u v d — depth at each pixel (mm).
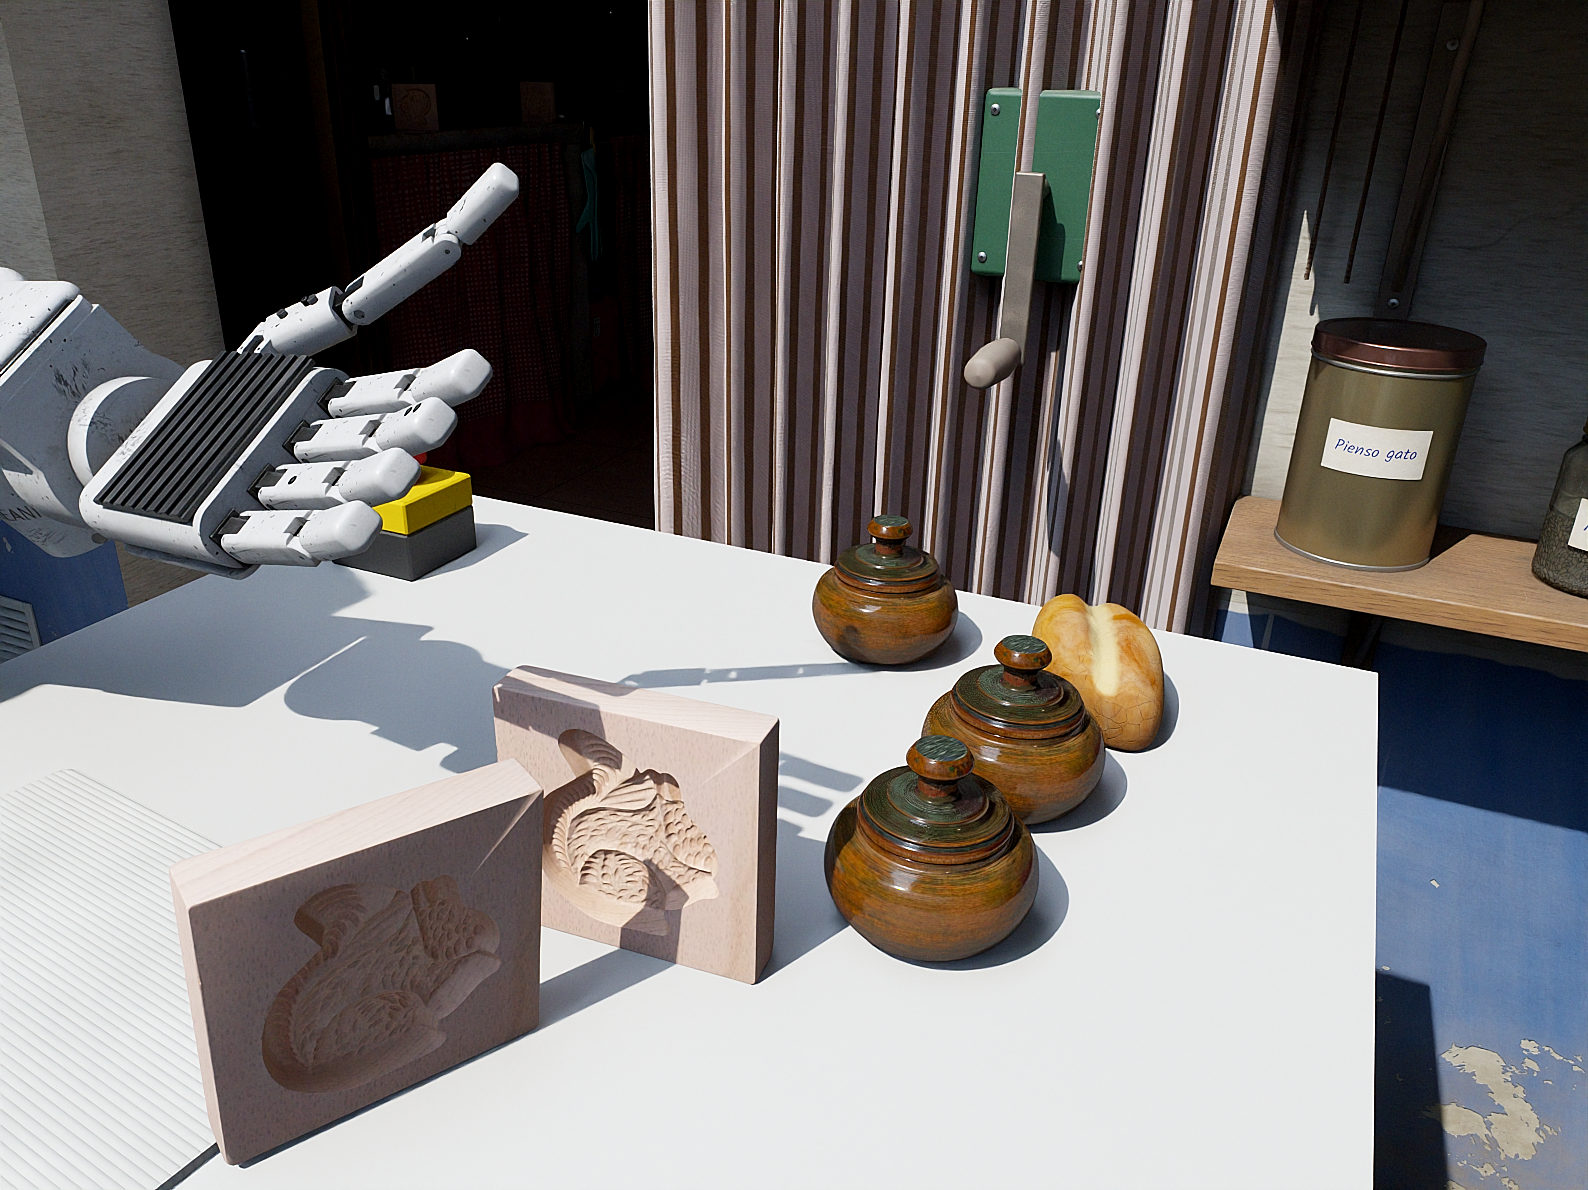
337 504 372
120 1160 370
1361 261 925
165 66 1617
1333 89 892
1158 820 557
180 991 436
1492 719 1008
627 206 3751
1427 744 1038
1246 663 706
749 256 1069
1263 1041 433
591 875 471
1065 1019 440
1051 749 528
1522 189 867
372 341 2293
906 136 957
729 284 1065
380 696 644
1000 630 738
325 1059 385
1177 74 857
